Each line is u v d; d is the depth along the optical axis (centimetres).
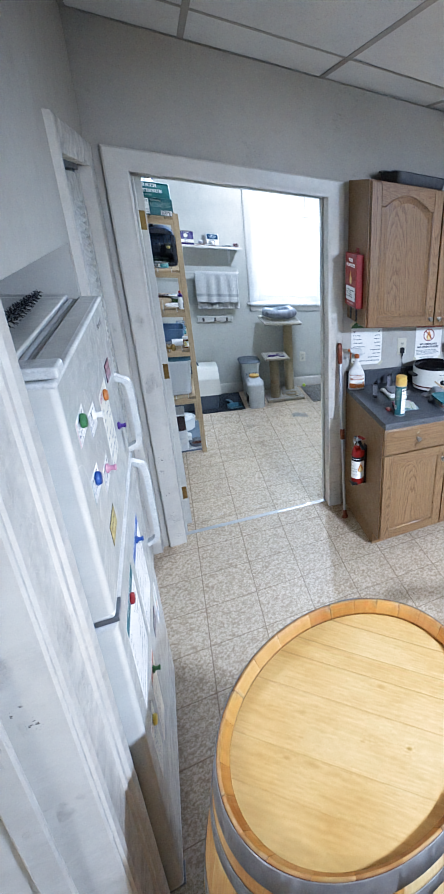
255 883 73.3
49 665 60.3
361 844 77.1
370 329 279.2
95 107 177.0
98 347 109.3
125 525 111.9
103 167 183.5
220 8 150.0
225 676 192.2
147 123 187.0
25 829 66.1
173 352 322.7
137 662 101.1
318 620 116.9
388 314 247.8
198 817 147.4
